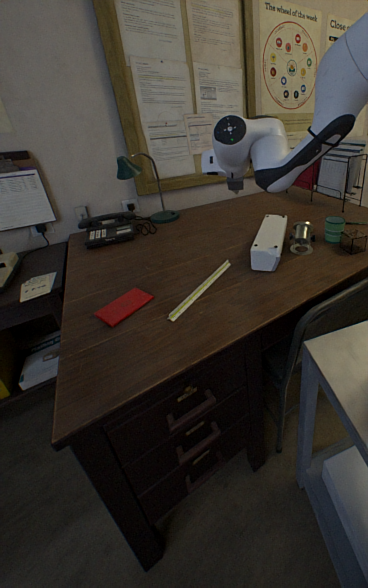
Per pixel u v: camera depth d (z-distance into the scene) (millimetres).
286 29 1677
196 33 1366
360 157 1492
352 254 1044
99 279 925
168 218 1417
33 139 1140
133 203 1461
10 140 1099
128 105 1273
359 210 1519
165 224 1394
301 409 770
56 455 1056
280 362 921
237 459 1028
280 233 1036
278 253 903
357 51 361
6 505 922
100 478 558
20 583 765
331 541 739
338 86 397
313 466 889
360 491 756
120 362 605
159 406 592
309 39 1804
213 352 627
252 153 572
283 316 746
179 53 1351
